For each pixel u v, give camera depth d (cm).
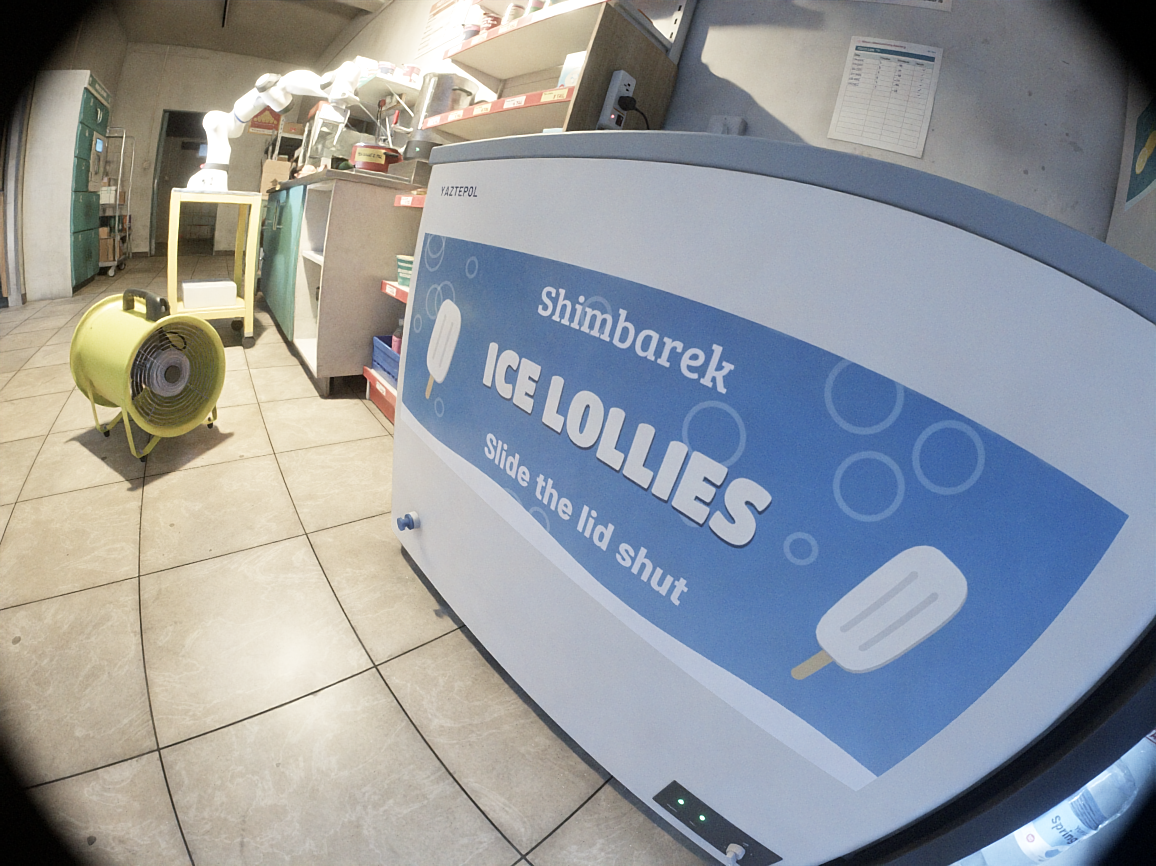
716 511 33.9
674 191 31.3
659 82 81.0
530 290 44.5
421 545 75.4
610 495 41.5
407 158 130.9
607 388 39.6
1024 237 15.5
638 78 76.5
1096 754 11.8
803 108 68.1
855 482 26.0
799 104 68.4
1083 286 13.5
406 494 76.0
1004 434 18.7
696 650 37.2
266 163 216.7
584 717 51.1
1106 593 13.6
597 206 36.8
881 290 22.8
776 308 28.0
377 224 125.5
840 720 27.7
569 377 42.6
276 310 186.6
